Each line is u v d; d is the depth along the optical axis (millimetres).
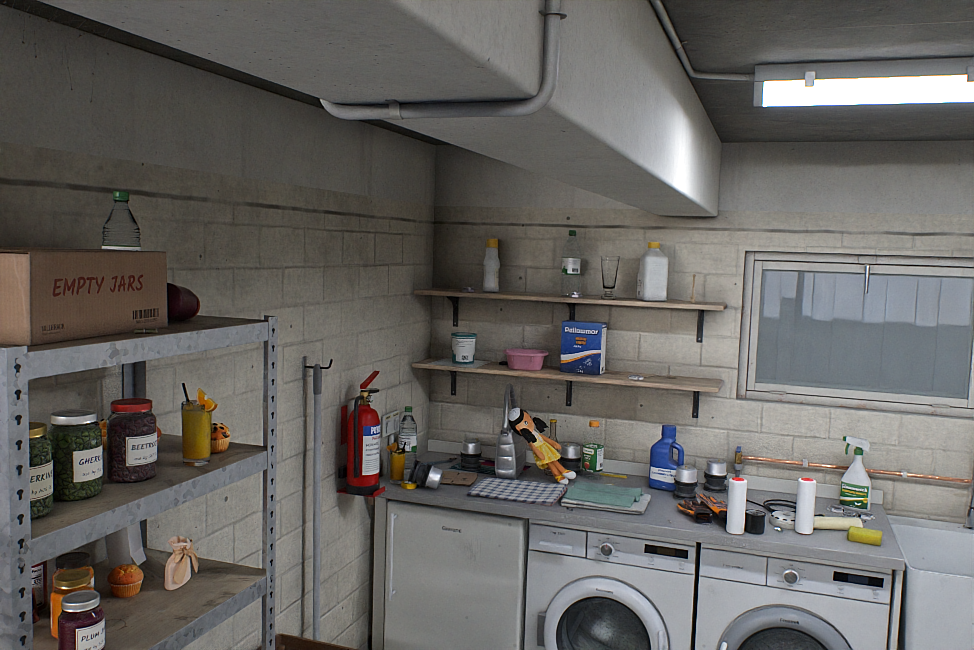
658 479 3289
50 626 1619
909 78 1832
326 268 2855
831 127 2827
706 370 3385
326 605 2998
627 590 2931
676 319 3408
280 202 2569
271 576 1913
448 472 3413
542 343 3601
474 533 3108
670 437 3274
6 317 1318
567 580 3036
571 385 3569
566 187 3514
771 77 1922
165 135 2075
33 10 1669
